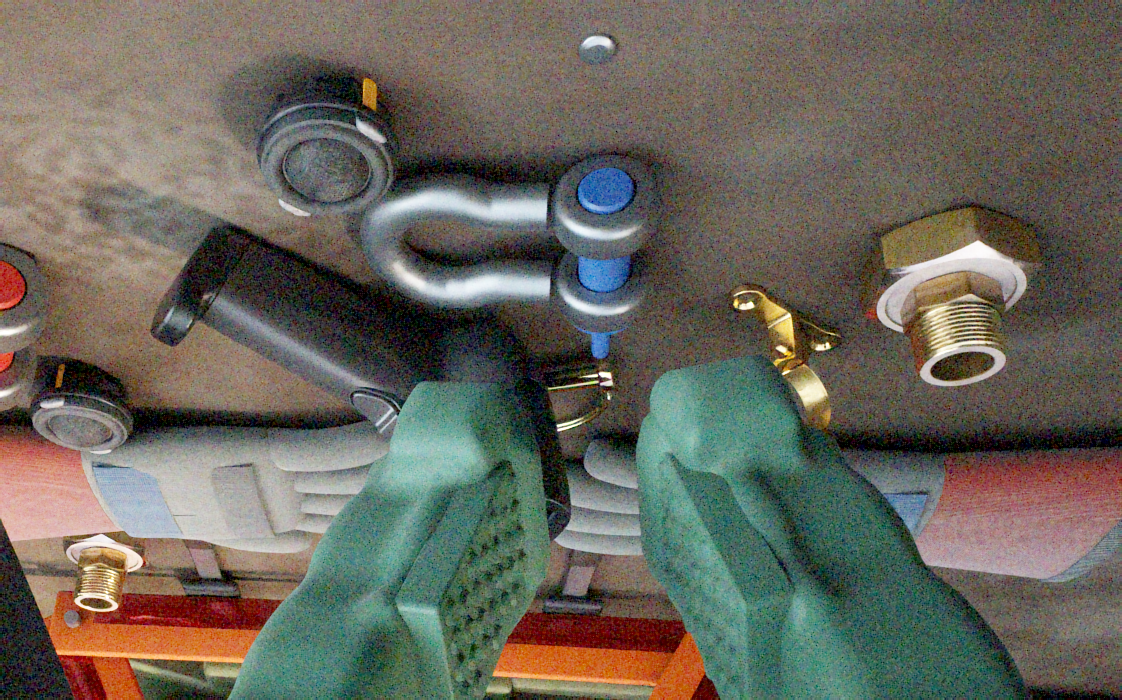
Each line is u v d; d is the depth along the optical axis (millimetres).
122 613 748
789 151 399
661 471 145
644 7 352
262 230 450
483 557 141
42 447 572
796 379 469
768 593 122
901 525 130
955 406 528
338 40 369
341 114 366
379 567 140
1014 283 424
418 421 150
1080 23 354
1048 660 779
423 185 405
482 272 442
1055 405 523
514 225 405
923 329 420
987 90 375
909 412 534
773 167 406
